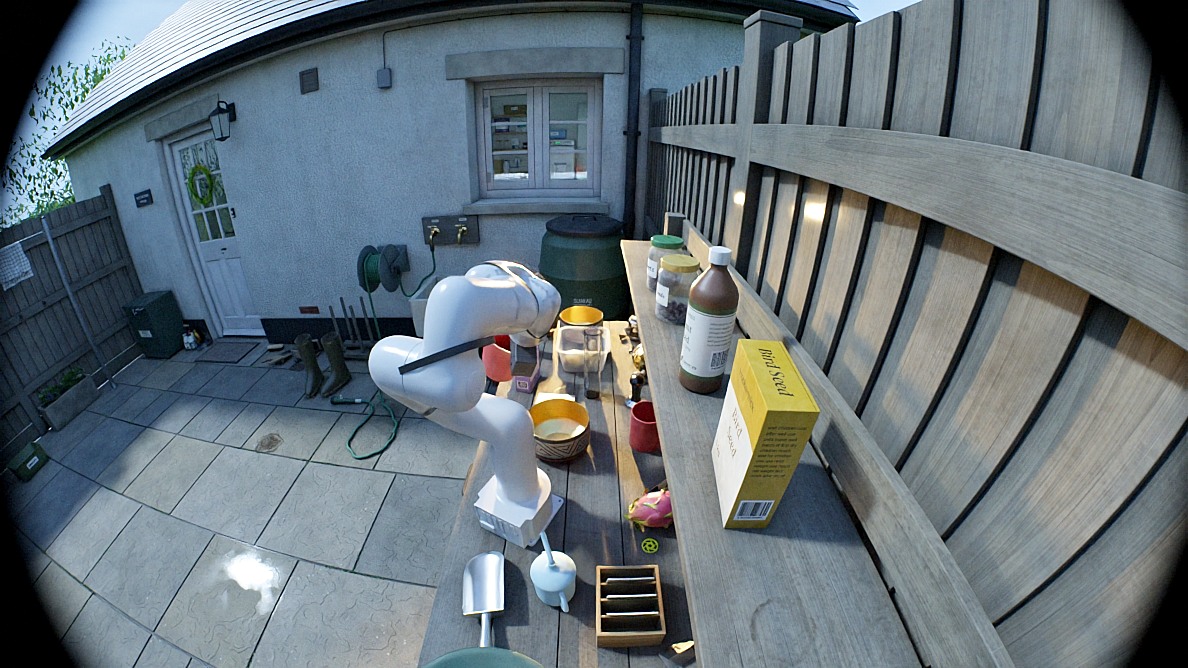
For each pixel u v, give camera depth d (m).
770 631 0.281
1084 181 0.133
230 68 1.714
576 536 0.711
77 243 1.753
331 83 1.963
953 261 0.290
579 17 1.882
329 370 2.618
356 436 2.047
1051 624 0.139
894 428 0.373
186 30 1.999
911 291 0.360
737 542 0.370
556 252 2.051
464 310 0.425
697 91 1.179
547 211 2.439
